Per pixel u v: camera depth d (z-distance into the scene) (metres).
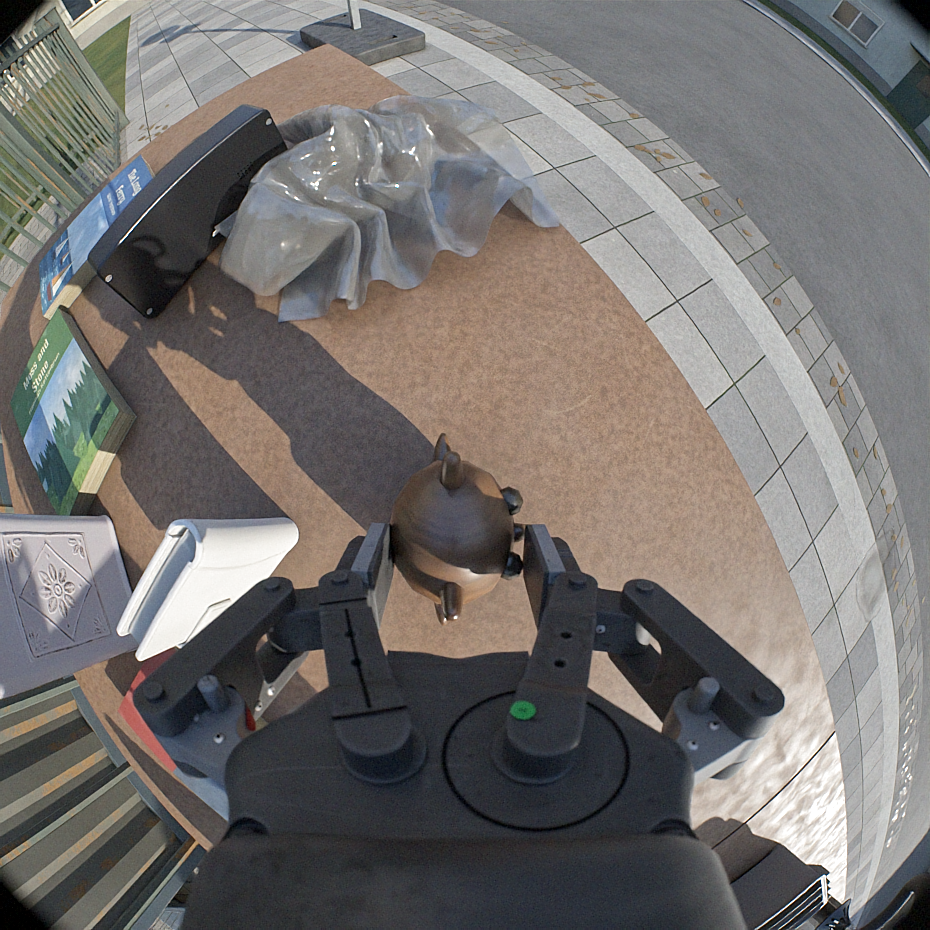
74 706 0.719
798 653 0.238
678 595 0.239
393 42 1.082
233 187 0.218
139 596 0.125
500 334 0.253
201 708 0.062
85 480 0.209
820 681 0.235
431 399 0.246
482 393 0.248
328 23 1.114
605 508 0.244
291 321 0.248
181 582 0.125
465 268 0.257
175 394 0.239
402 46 1.121
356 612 0.086
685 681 0.076
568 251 0.263
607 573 0.239
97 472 0.219
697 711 0.066
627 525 0.243
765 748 0.227
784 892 0.134
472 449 0.244
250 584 0.205
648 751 0.054
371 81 0.283
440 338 0.251
